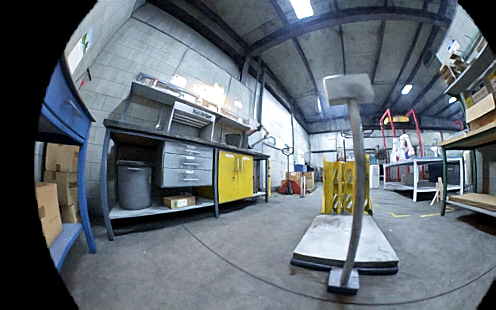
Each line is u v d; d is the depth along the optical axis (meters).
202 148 1.154
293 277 0.465
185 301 0.221
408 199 1.453
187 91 1.406
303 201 2.320
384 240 0.514
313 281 0.422
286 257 0.647
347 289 0.303
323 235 0.757
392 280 0.270
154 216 0.919
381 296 0.219
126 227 0.503
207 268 0.465
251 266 0.548
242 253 0.670
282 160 4.348
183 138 0.922
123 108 0.644
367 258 0.413
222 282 0.391
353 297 0.272
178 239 0.665
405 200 1.443
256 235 0.953
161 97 0.997
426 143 3.452
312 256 0.534
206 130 1.579
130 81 0.623
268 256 0.658
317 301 0.298
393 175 6.239
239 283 0.406
